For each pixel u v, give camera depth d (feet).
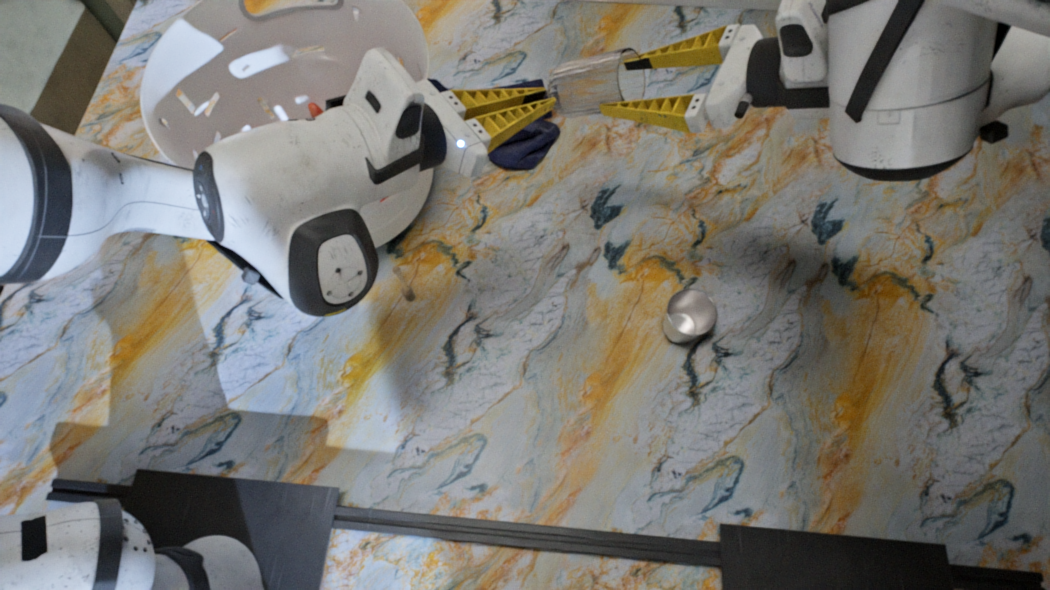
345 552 2.589
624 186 3.298
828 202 3.230
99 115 3.574
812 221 3.186
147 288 3.112
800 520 2.602
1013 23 0.960
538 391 2.852
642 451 2.732
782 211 3.214
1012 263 3.065
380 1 2.688
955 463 2.682
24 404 2.880
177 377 2.918
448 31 3.783
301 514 2.543
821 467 2.687
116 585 1.379
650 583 2.516
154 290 3.107
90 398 2.885
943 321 2.949
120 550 1.411
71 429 2.827
